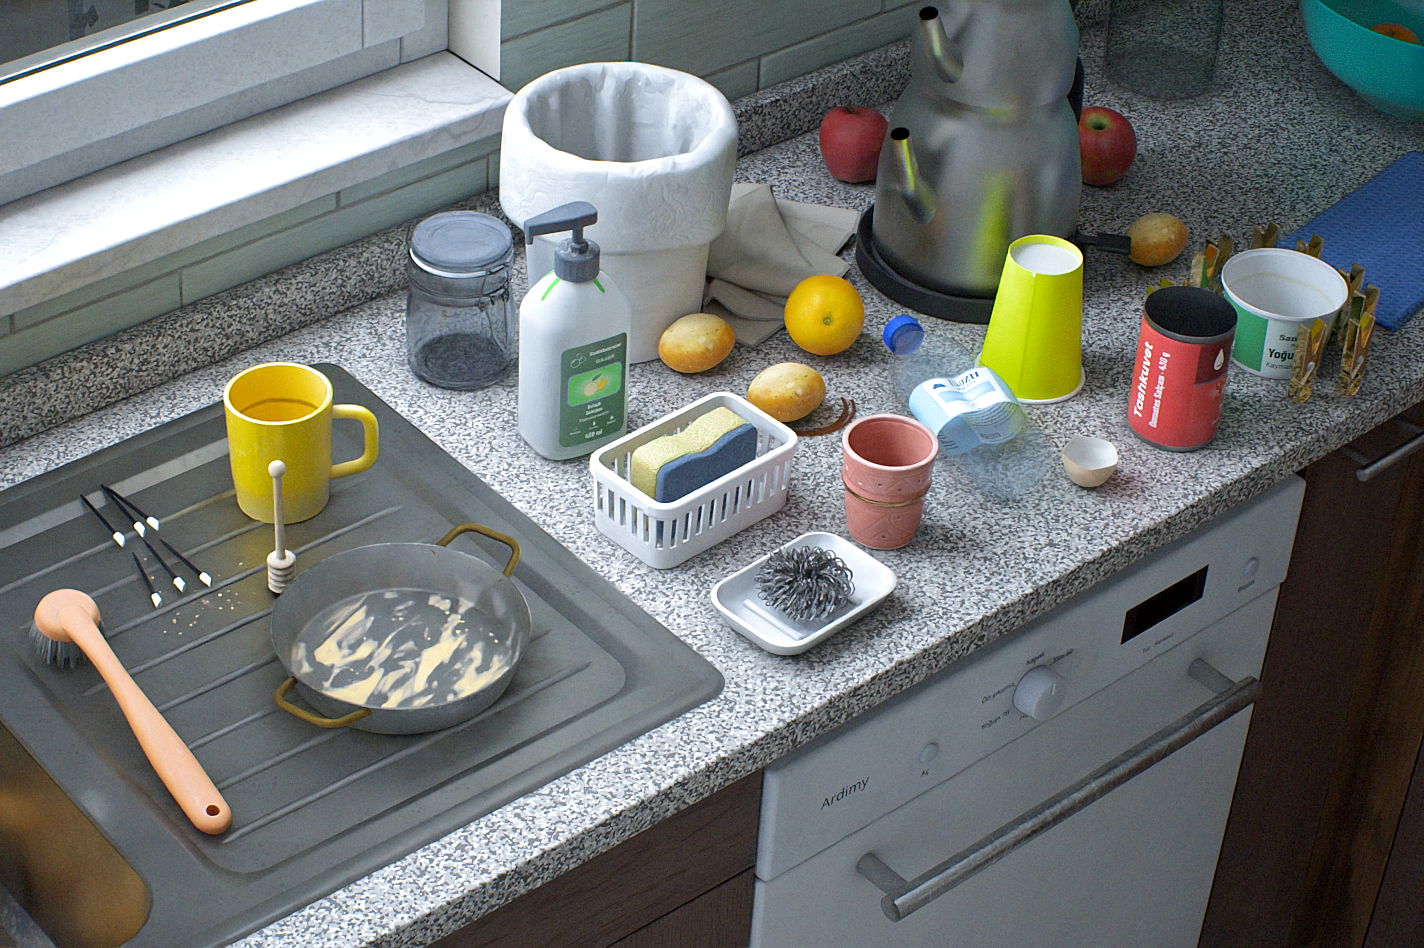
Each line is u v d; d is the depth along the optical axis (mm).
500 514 2078
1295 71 2727
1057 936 2424
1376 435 2376
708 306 2311
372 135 2230
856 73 2574
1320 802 2680
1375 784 2698
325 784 1843
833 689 1940
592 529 2074
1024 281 2187
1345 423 2242
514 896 1799
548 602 2008
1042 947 2416
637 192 2128
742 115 2499
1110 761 2230
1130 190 2516
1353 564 2468
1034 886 2347
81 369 2134
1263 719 2498
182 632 1961
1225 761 2476
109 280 2138
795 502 2112
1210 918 2640
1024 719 2184
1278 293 2328
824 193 2482
